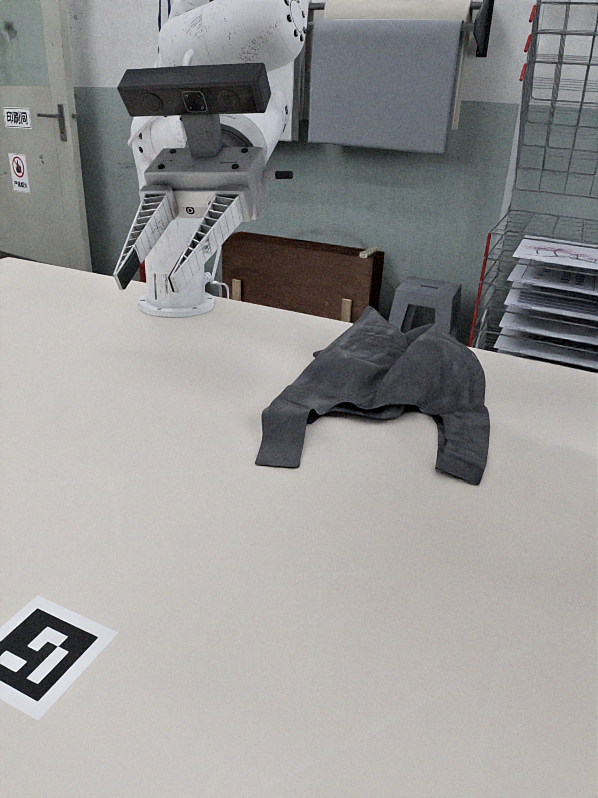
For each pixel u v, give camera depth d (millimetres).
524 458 600
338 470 568
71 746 315
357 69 2132
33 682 349
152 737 323
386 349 746
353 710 343
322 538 480
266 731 329
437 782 306
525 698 353
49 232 3141
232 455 584
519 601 425
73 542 462
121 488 528
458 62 2035
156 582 428
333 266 2487
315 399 682
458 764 315
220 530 483
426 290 2315
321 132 2282
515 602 424
